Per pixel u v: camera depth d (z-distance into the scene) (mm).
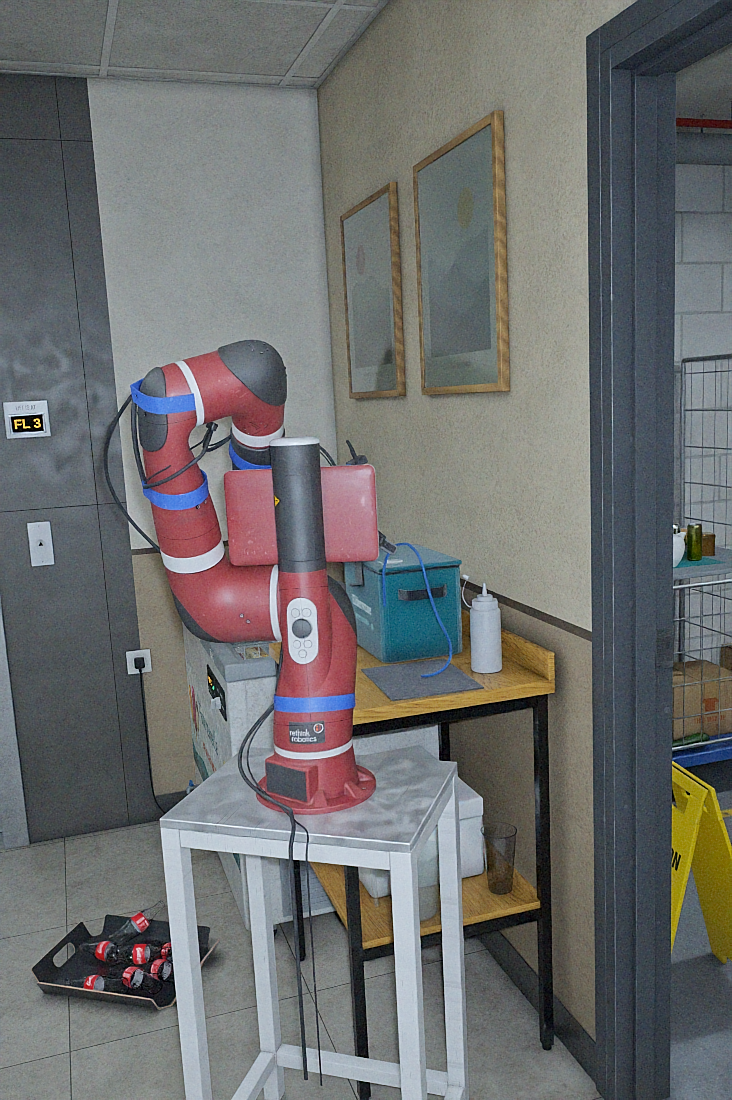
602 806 1927
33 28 2686
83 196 3143
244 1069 2196
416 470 2774
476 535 2414
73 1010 2444
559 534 2007
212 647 2690
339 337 3368
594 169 1725
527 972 2377
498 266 2101
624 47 1604
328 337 3473
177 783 3543
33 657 3312
